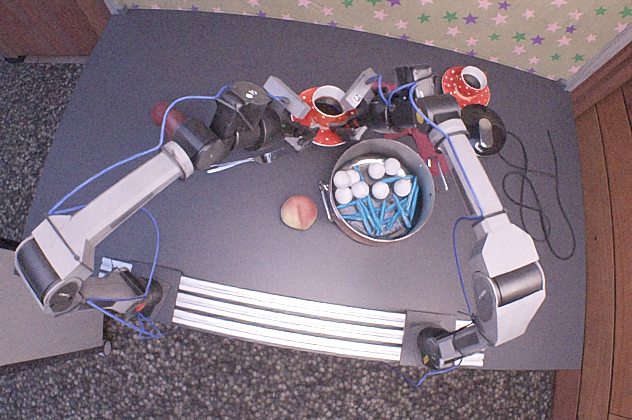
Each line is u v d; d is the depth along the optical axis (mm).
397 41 1035
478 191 446
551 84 1035
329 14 992
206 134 476
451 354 574
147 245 823
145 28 1012
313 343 757
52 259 354
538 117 991
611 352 1151
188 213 852
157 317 742
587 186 1511
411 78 540
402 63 1012
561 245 876
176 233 836
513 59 1005
